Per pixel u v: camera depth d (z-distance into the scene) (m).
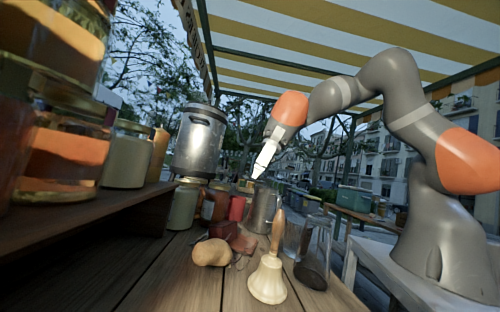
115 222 0.386
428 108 0.501
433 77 1.661
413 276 0.457
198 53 1.485
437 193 0.533
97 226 0.379
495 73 1.340
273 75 1.844
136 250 0.337
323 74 1.770
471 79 1.470
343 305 0.300
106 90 3.207
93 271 0.262
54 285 0.225
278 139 0.490
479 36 1.155
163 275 0.284
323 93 0.531
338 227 2.598
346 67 1.613
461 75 1.468
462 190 0.461
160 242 0.385
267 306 0.263
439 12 1.018
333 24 1.151
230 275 0.319
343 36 1.241
